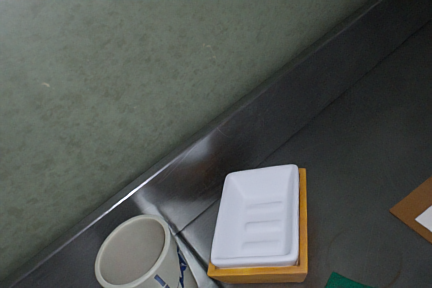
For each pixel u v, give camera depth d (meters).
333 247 0.382
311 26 0.502
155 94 0.407
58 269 0.390
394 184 0.412
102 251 0.350
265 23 0.458
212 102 0.454
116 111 0.389
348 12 0.533
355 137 0.483
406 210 0.380
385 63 0.574
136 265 0.388
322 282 0.359
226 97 0.463
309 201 0.434
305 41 0.505
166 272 0.325
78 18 0.339
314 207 0.426
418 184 0.401
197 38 0.413
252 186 0.431
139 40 0.377
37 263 0.377
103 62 0.365
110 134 0.394
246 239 0.397
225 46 0.437
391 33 0.570
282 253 0.370
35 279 0.379
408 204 0.384
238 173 0.434
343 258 0.370
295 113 0.511
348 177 0.440
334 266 0.367
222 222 0.391
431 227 0.357
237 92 0.470
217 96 0.455
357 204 0.409
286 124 0.508
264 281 0.370
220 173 0.471
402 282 0.335
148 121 0.414
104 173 0.406
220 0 0.413
